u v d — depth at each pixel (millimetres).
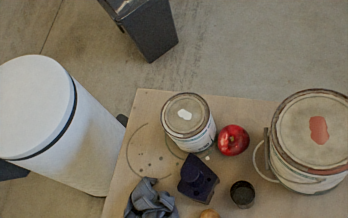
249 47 1764
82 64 1958
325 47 1673
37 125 1017
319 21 1734
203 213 743
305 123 613
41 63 1107
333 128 599
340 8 1736
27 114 1037
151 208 749
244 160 803
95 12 2087
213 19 1879
